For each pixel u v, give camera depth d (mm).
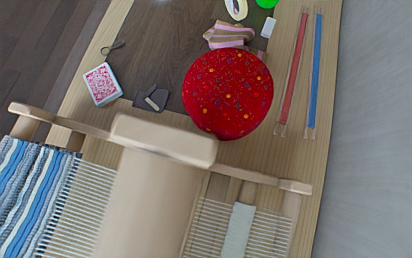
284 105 425
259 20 486
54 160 285
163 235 98
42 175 279
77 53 1273
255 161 409
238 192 395
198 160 102
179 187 104
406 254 220
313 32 475
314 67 448
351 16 455
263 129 424
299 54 454
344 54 448
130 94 434
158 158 101
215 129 345
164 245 98
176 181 103
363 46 383
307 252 370
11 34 1294
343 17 492
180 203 105
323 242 350
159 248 96
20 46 1276
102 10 1356
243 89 348
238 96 345
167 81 443
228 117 341
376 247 251
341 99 420
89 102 429
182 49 462
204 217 364
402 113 264
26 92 1204
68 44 1288
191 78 358
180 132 104
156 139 103
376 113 308
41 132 1148
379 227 253
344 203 327
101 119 421
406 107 260
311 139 415
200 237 356
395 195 244
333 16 499
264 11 494
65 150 346
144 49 460
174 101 433
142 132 104
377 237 253
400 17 315
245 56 364
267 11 494
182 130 105
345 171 348
